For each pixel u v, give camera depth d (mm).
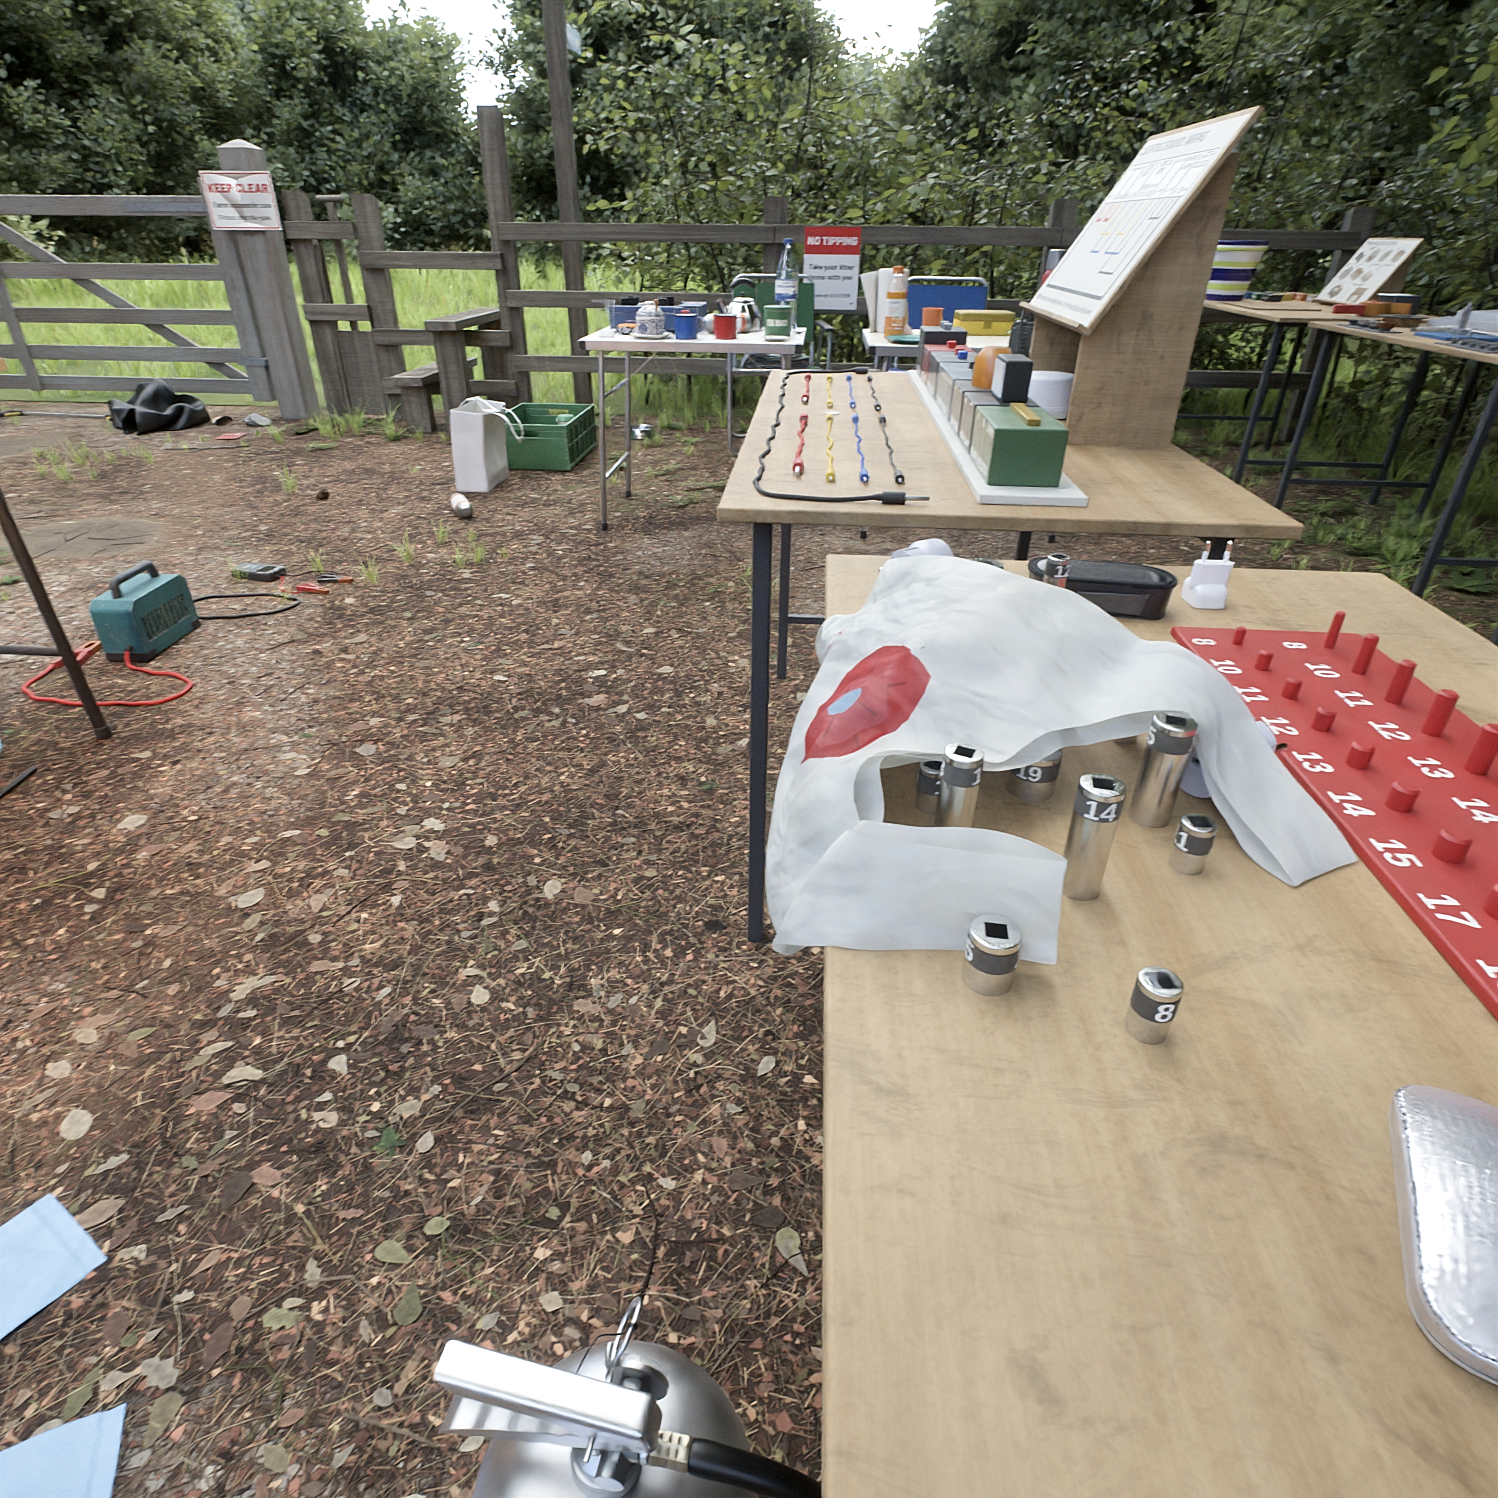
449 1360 494
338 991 1397
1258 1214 302
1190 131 1325
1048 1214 301
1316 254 5025
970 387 1352
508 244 4971
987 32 15716
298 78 17845
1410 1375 259
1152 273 1268
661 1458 492
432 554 3255
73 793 1871
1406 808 497
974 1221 299
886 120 5702
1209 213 1227
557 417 4702
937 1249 291
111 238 17128
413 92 18263
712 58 5374
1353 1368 261
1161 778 482
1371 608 793
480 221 19723
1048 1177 313
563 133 4913
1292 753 554
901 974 398
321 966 1446
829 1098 341
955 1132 328
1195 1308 275
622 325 3293
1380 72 8943
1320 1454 242
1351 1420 249
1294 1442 245
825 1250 292
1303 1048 364
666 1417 548
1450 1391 256
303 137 18460
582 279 5306
